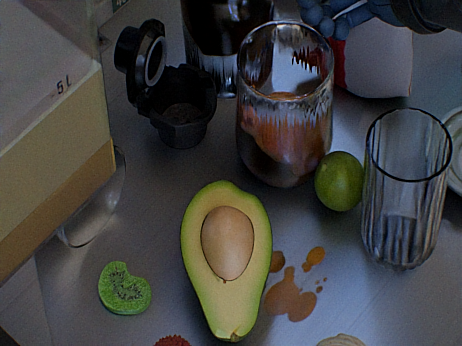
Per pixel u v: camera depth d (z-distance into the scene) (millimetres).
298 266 940
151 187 991
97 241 960
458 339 897
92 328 911
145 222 970
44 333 804
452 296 920
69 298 928
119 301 919
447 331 902
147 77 979
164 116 990
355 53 1017
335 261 942
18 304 763
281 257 945
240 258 895
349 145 1012
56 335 909
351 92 1044
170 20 1106
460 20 858
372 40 1005
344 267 939
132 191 989
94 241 960
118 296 922
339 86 1052
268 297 923
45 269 945
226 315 880
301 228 962
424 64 1065
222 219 902
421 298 920
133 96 988
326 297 922
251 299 886
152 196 985
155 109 995
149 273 940
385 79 1016
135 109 1042
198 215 923
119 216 974
